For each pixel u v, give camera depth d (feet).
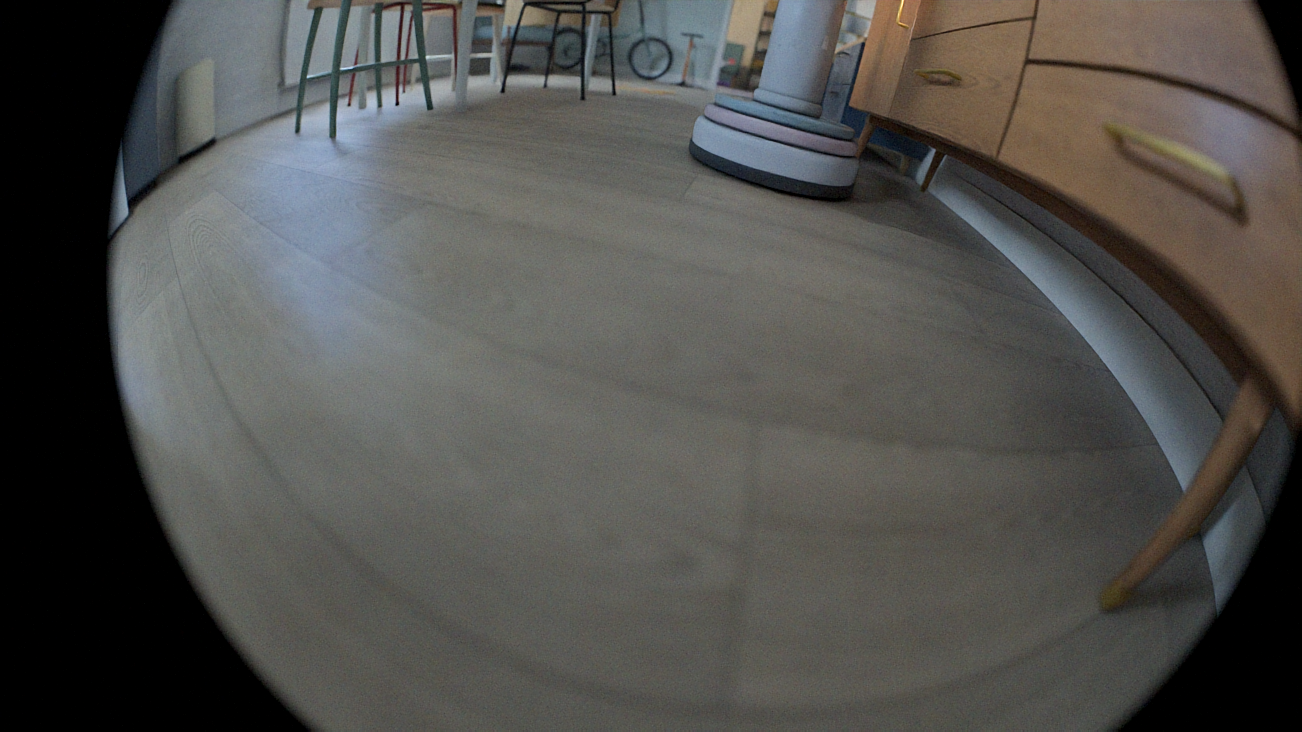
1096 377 1.176
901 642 0.355
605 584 0.414
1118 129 0.490
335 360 0.552
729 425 0.742
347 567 0.246
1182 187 0.339
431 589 0.302
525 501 0.495
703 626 0.384
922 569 0.481
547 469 0.560
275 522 0.202
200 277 0.400
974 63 1.370
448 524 0.406
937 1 1.758
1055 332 1.505
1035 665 0.222
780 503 0.599
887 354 1.064
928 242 2.210
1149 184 0.454
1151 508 0.460
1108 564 0.363
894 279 1.563
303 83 1.839
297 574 0.165
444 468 0.486
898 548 0.525
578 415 0.679
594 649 0.319
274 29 2.167
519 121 2.894
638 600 0.404
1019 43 0.997
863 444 0.749
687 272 1.239
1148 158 0.449
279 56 2.634
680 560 0.476
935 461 0.720
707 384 0.832
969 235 2.767
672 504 0.564
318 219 0.971
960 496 0.632
